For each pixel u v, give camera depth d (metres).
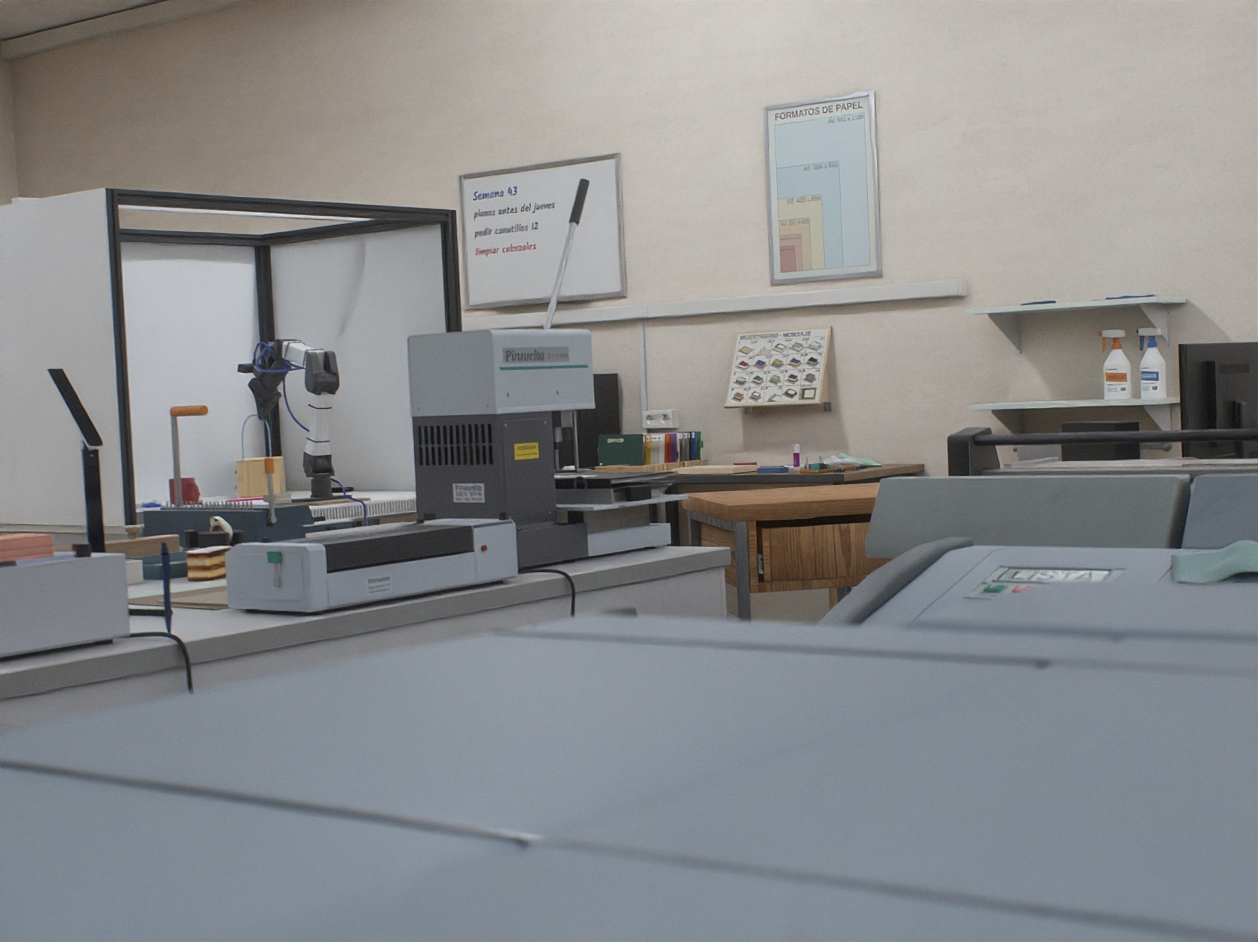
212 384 6.598
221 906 0.371
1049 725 0.517
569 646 0.725
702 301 7.545
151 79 9.557
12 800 0.483
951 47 6.855
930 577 2.521
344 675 0.676
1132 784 0.440
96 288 5.142
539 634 0.761
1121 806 0.418
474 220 8.288
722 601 3.830
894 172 7.029
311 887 0.383
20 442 5.426
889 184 7.045
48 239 5.271
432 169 8.434
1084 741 0.493
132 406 6.337
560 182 7.982
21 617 2.575
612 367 7.892
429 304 6.257
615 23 7.766
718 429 7.588
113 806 0.470
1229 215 6.280
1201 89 6.309
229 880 0.391
